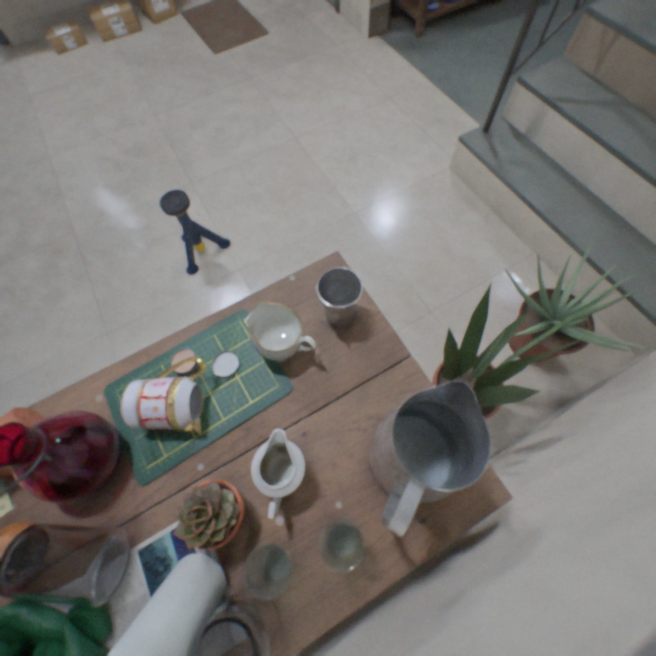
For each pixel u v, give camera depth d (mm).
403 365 609
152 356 634
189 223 1488
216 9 2513
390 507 453
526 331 1161
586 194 1488
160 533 519
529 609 290
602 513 369
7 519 535
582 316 1173
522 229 1585
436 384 1161
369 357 617
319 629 467
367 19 2222
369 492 531
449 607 378
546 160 1575
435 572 503
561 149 1527
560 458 673
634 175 1330
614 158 1363
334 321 618
